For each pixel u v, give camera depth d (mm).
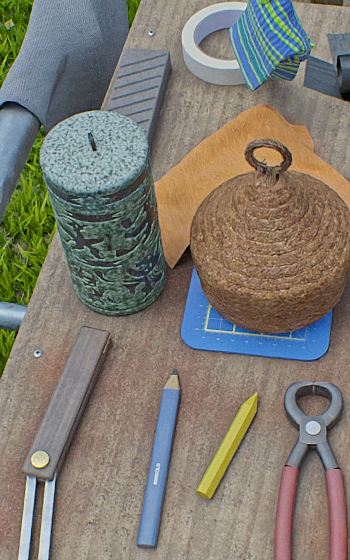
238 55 1076
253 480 902
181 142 1126
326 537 869
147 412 947
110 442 933
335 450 912
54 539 886
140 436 934
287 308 920
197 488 894
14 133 1163
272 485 899
